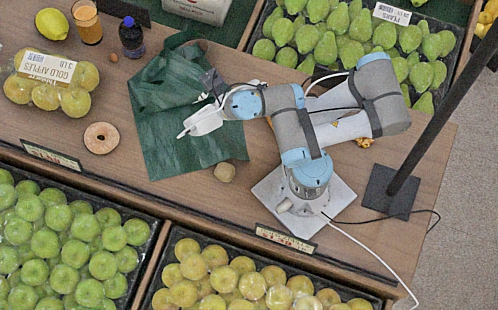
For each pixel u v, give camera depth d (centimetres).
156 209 206.3
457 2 251.0
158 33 221.8
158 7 243.5
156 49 220.2
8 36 220.3
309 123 175.8
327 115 186.8
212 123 188.8
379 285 200.0
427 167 210.8
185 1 235.2
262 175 208.8
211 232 214.3
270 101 177.4
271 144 211.8
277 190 205.9
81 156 209.3
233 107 175.6
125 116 213.3
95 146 207.6
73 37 220.7
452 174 311.2
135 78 214.3
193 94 211.9
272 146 211.6
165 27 222.5
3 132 210.9
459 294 295.7
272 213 205.0
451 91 150.2
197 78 213.0
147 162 208.7
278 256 212.6
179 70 214.0
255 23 238.4
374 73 176.8
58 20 214.8
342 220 205.4
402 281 200.1
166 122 212.3
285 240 197.8
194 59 215.3
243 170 209.2
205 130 188.5
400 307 293.5
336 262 201.7
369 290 211.7
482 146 315.5
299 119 176.7
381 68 176.9
